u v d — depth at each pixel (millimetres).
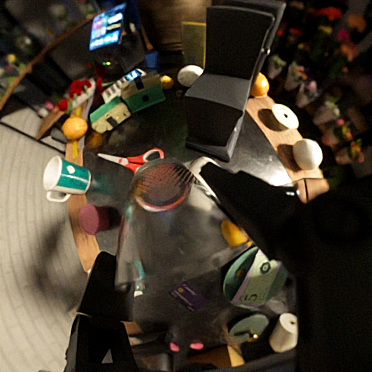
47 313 229
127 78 261
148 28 215
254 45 75
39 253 386
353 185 650
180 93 261
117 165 250
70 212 243
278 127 225
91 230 188
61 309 314
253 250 177
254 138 231
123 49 240
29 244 346
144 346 125
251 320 143
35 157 532
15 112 324
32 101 463
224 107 125
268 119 235
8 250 213
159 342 132
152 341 141
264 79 190
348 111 507
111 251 215
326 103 569
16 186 355
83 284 573
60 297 359
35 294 237
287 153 217
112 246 217
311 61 501
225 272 188
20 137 396
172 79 278
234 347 136
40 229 458
